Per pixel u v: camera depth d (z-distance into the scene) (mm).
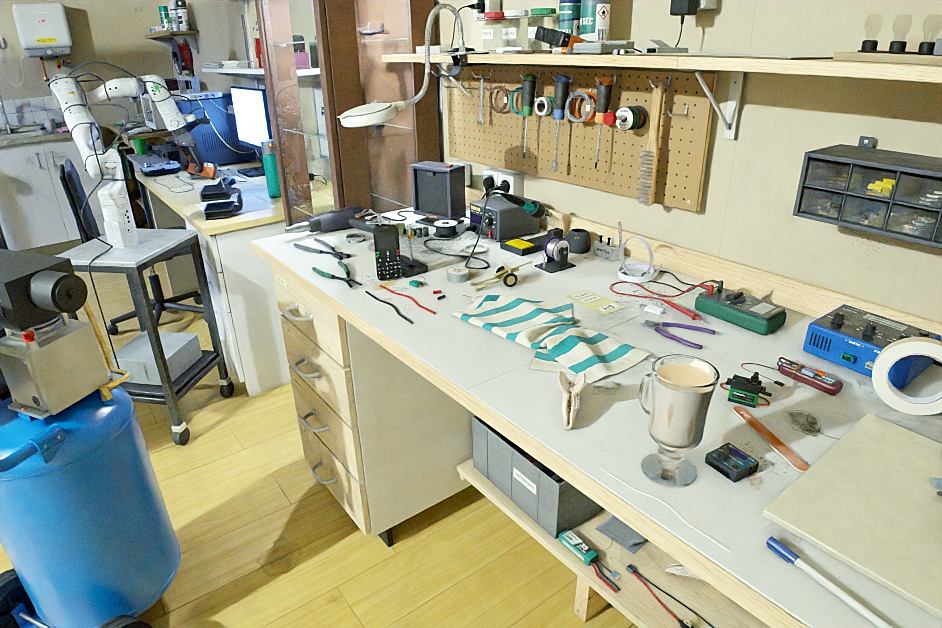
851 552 587
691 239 1323
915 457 719
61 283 1058
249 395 2464
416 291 1276
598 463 746
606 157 1411
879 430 773
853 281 1064
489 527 1776
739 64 884
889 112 942
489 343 1050
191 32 3873
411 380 1534
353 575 1619
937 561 569
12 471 1097
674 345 1028
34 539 1168
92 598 1265
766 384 904
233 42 3406
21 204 4007
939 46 729
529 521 1538
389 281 1333
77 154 4122
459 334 1085
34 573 1212
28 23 3866
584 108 1423
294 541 1736
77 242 4357
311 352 1558
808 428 798
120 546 1274
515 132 1642
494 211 1530
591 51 1145
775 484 699
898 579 553
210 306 2292
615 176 1405
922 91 896
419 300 1231
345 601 1541
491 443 1618
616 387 908
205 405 2413
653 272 1303
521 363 983
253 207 2380
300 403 1782
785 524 631
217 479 1993
